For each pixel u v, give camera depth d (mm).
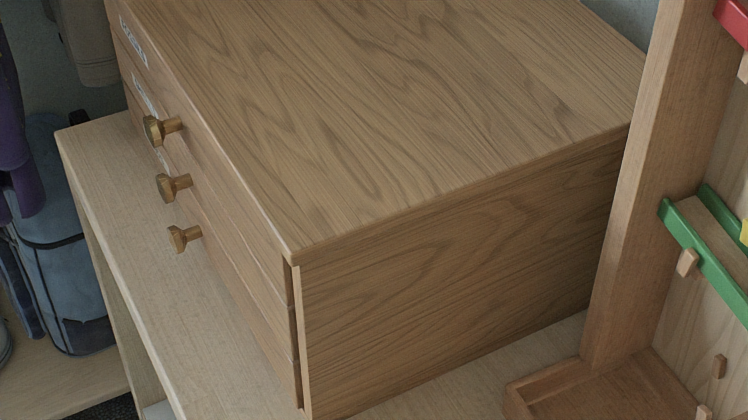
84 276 1306
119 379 1381
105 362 1402
